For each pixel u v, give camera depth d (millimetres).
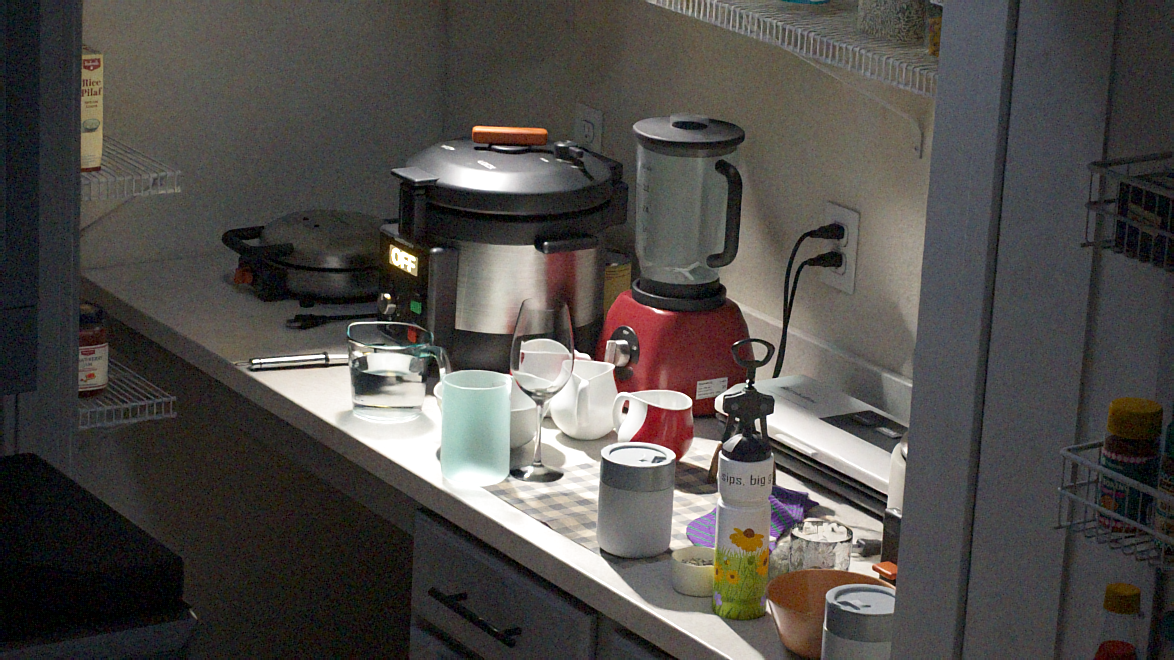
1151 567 2739
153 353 5052
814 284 4705
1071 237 2904
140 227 5242
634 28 5002
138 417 4853
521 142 4799
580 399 4493
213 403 4905
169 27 5178
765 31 4733
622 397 4458
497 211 4687
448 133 5478
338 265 5050
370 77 5394
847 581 3919
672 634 3935
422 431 4550
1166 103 2798
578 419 4507
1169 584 2864
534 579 4200
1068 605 2970
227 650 5534
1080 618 2960
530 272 4720
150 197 5238
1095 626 2945
